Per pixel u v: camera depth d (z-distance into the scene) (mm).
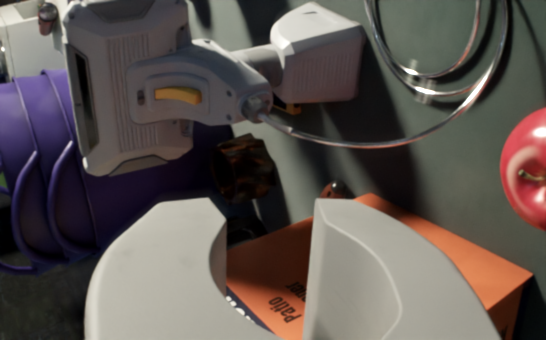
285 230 482
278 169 696
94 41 389
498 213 394
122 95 423
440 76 411
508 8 335
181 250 109
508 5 334
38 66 1310
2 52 1276
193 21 803
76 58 391
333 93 495
